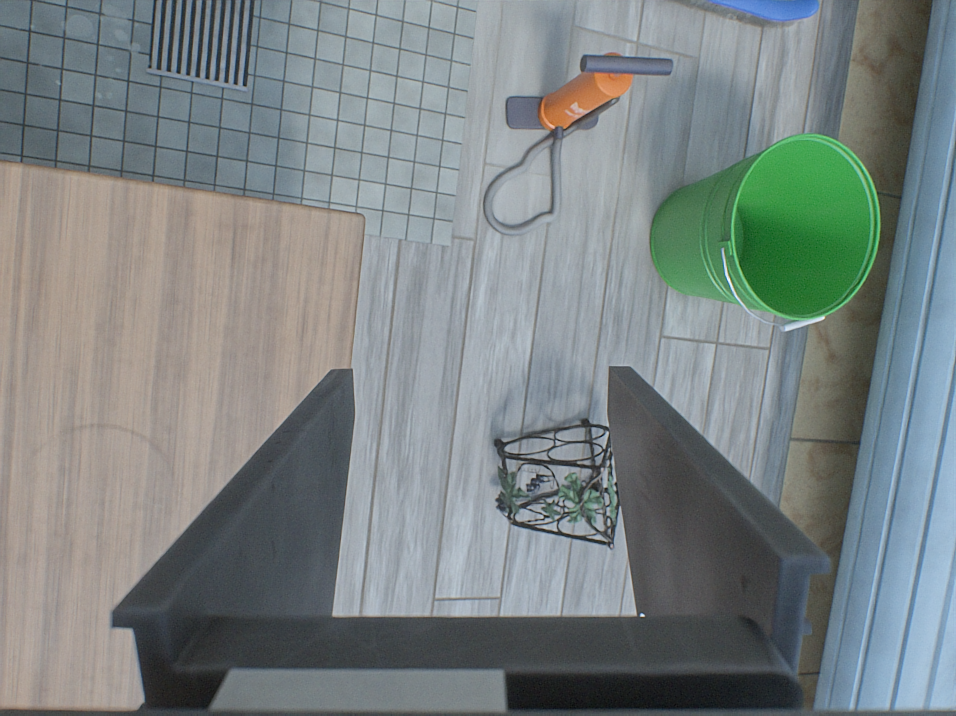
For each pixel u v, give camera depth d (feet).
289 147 3.627
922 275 3.720
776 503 4.902
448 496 4.149
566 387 4.295
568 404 4.313
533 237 4.107
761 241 4.381
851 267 3.715
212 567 0.190
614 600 4.595
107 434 1.007
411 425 4.026
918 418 3.695
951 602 3.640
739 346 4.649
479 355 4.098
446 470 4.125
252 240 1.034
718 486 0.229
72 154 3.334
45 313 0.964
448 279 3.985
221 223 1.018
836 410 4.962
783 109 4.517
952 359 3.596
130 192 0.977
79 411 0.992
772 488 4.874
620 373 0.393
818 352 4.849
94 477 1.009
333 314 1.083
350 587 4.037
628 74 3.159
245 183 3.584
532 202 4.078
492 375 4.138
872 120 4.743
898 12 4.699
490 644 0.173
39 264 0.955
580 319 4.266
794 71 4.507
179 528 1.054
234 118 3.530
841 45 4.592
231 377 1.049
